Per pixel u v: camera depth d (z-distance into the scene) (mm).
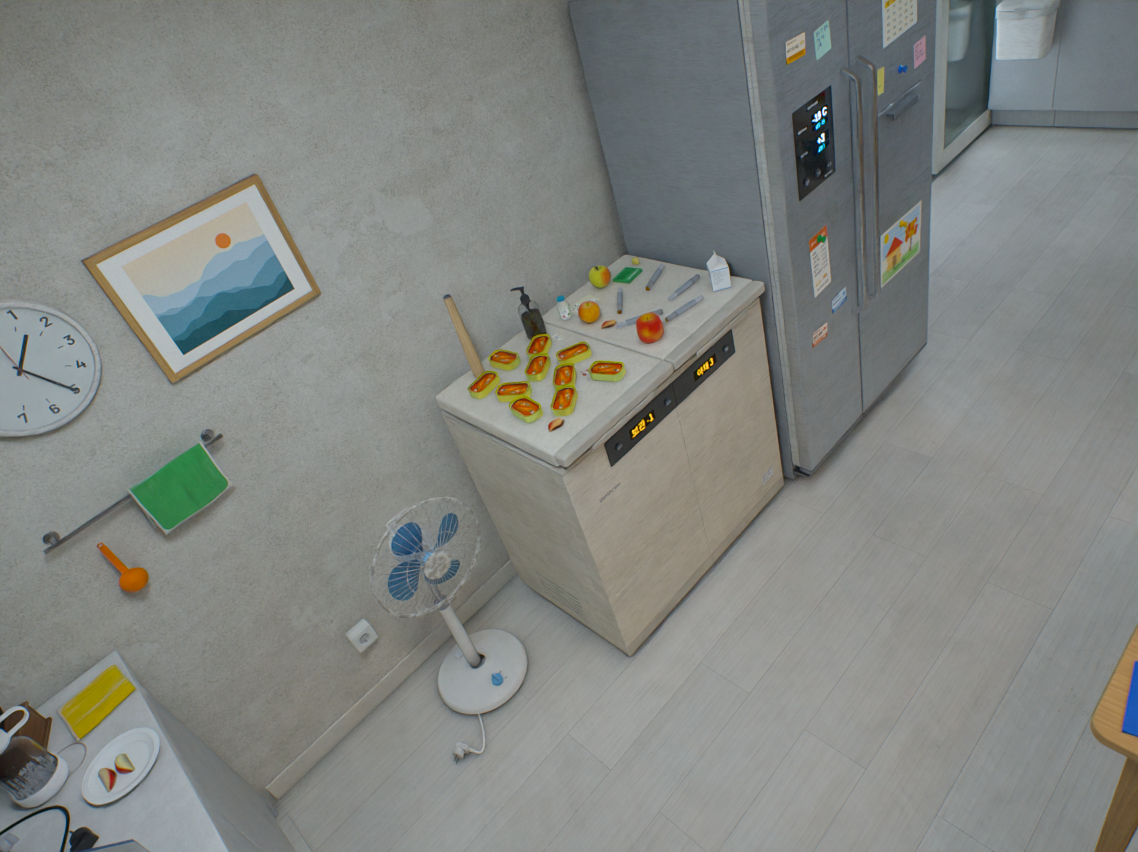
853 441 3041
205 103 1754
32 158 1567
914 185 2709
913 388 3187
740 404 2521
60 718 1837
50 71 1546
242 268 1899
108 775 1632
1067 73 4359
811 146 2179
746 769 2162
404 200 2173
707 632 2540
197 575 2074
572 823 2174
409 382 2368
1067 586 2333
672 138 2325
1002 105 4693
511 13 2236
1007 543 2502
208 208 1805
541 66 2364
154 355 1814
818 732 2188
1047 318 3304
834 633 2415
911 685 2223
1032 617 2286
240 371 1991
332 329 2136
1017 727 2060
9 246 1583
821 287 2462
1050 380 3016
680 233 2549
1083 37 4208
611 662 2548
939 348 3339
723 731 2264
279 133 1885
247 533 2140
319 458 2227
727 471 2591
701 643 2513
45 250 1627
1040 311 3352
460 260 2366
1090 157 4245
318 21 1872
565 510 2135
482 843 2198
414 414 2417
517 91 2329
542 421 2095
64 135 1592
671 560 2509
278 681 2358
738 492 2686
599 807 2188
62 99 1573
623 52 2260
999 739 2049
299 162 1939
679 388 2249
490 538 2821
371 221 2122
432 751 2469
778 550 2723
